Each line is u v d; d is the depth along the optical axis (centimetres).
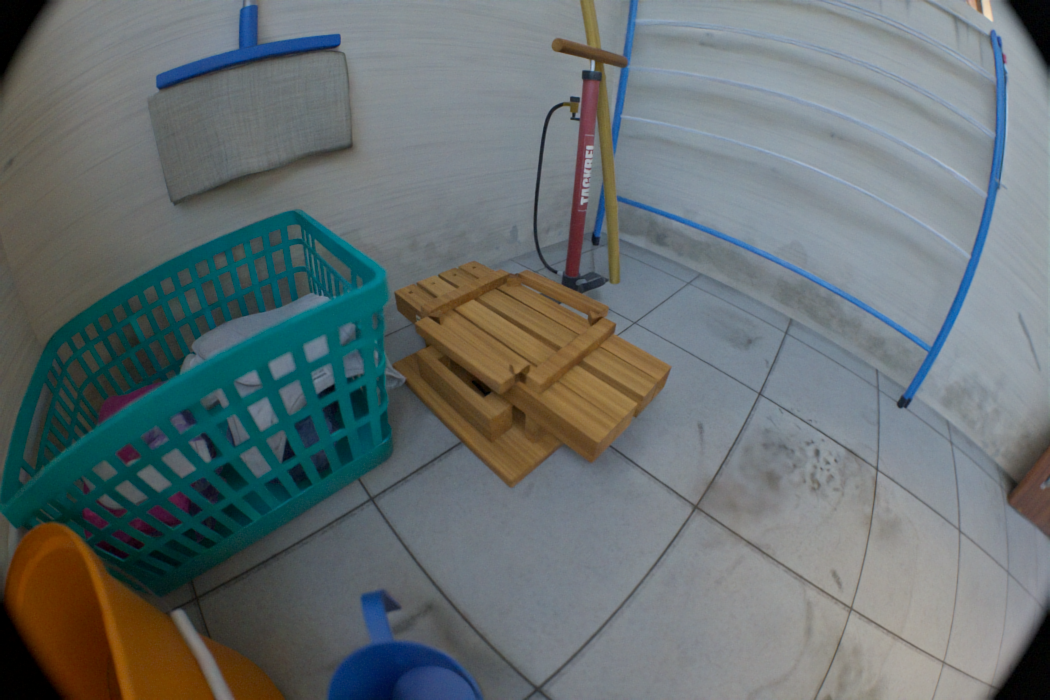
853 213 58.7
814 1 38.1
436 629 28.6
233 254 46.4
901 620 19.5
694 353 67.5
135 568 16.8
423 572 33.8
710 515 40.1
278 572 30.0
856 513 36.3
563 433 40.9
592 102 57.6
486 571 34.6
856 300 58.5
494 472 44.8
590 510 41.4
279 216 48.0
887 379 62.0
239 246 46.7
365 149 55.5
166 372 39.6
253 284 48.8
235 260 47.2
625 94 89.5
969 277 34.4
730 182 80.5
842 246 64.1
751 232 82.1
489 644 27.9
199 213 38.8
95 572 6.2
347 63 44.0
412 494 41.8
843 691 15.6
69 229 19.7
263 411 34.6
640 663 25.8
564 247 105.6
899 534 30.9
